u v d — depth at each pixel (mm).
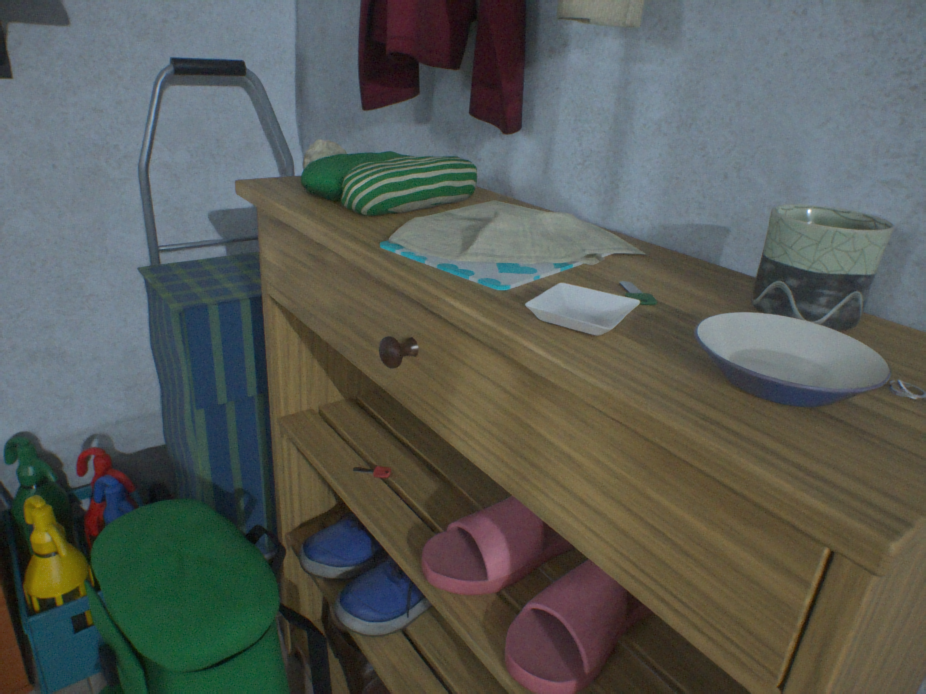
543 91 794
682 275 599
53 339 1219
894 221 522
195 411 1089
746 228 622
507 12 736
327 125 1259
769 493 321
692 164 654
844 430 364
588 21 609
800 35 550
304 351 979
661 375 412
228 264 1197
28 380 1220
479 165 919
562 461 471
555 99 781
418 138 1024
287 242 802
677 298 543
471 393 547
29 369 1214
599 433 435
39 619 1044
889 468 333
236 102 1256
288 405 998
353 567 992
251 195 812
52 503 1216
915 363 452
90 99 1117
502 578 699
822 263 461
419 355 603
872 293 546
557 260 598
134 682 769
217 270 1165
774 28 566
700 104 634
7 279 1142
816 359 424
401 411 1030
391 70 905
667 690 610
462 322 502
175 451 1234
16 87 1053
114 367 1303
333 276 716
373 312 658
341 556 989
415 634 918
